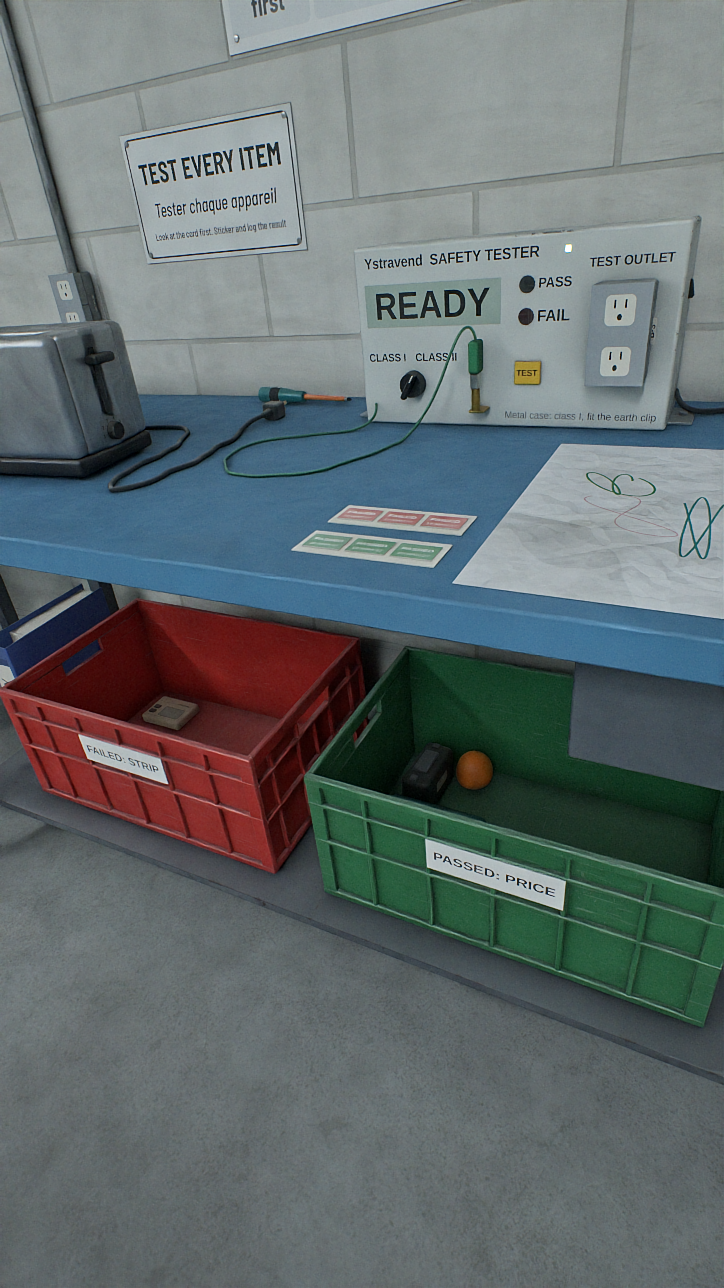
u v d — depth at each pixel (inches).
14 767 61.67
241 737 61.45
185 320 52.94
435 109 38.78
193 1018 47.50
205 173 46.34
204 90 43.72
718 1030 37.02
